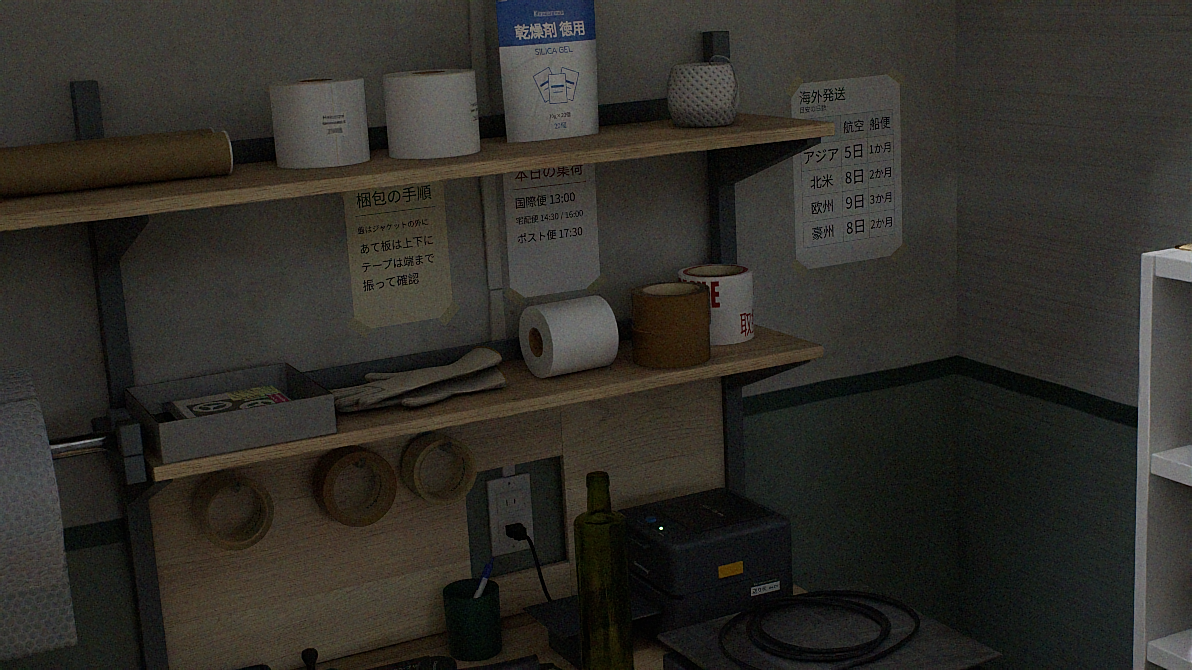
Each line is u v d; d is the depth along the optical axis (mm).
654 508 2369
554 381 2194
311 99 1990
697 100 2209
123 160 1908
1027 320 2606
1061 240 2509
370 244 2260
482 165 1982
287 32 2157
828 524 2715
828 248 2616
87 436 1913
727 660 2063
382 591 2327
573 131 2206
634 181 2434
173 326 2156
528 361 2241
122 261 2111
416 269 2298
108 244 1966
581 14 2200
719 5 2448
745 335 2360
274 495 2227
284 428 1973
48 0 2014
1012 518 2712
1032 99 2520
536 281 2387
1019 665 2753
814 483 2687
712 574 2251
